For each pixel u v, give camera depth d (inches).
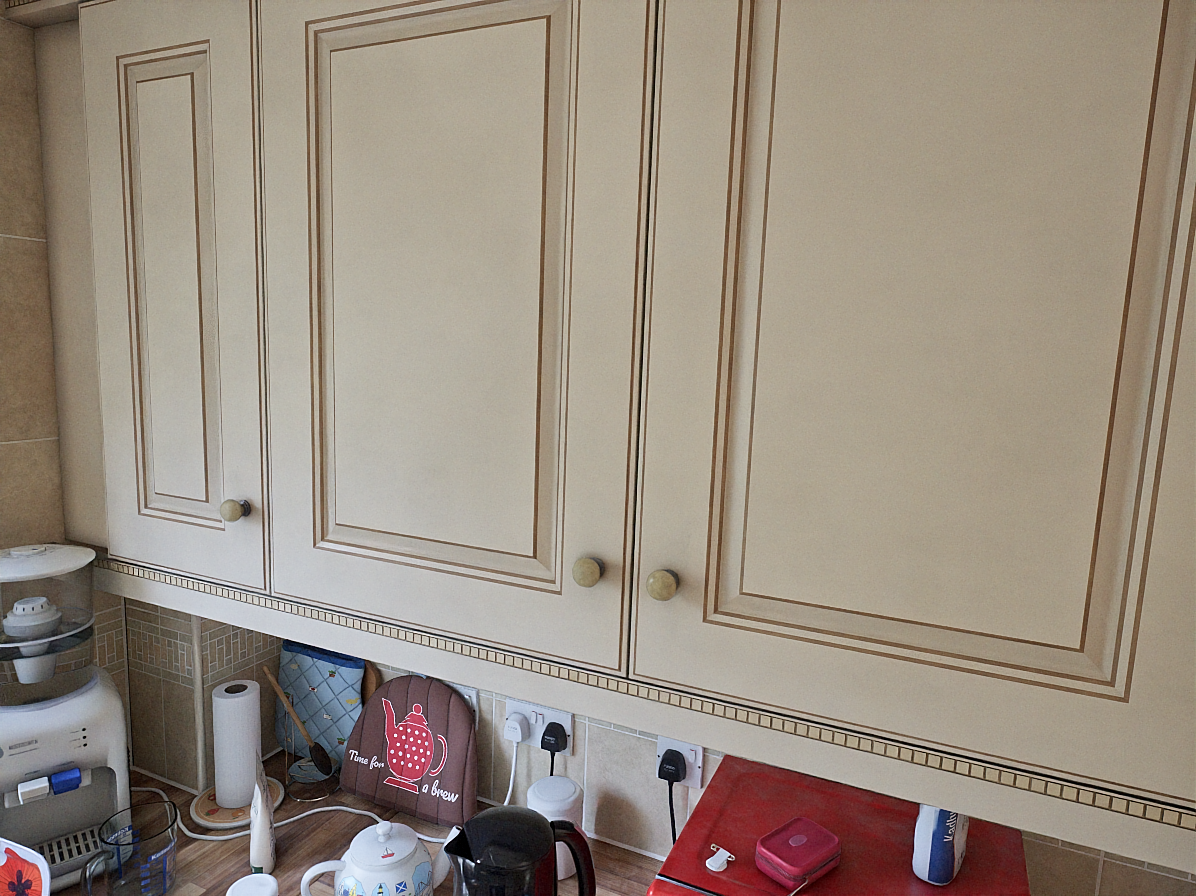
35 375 54.51
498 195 36.81
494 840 39.84
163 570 50.45
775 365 32.20
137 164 47.63
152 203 46.90
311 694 64.28
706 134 32.29
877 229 29.96
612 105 33.88
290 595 45.73
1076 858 43.86
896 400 30.37
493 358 37.95
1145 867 42.49
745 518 33.52
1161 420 26.86
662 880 37.83
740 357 33.18
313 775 62.17
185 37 44.16
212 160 44.49
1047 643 29.09
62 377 55.28
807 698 33.18
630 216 34.10
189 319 46.68
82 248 52.74
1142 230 26.58
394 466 41.31
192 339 46.76
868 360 30.64
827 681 32.73
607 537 36.37
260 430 45.21
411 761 60.16
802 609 33.10
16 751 46.79
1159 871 42.20
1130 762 28.34
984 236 28.46
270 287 43.57
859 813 44.17
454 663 41.15
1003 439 28.94
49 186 53.49
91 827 53.27
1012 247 28.12
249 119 42.82
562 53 35.00
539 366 36.96
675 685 35.83
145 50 45.63
